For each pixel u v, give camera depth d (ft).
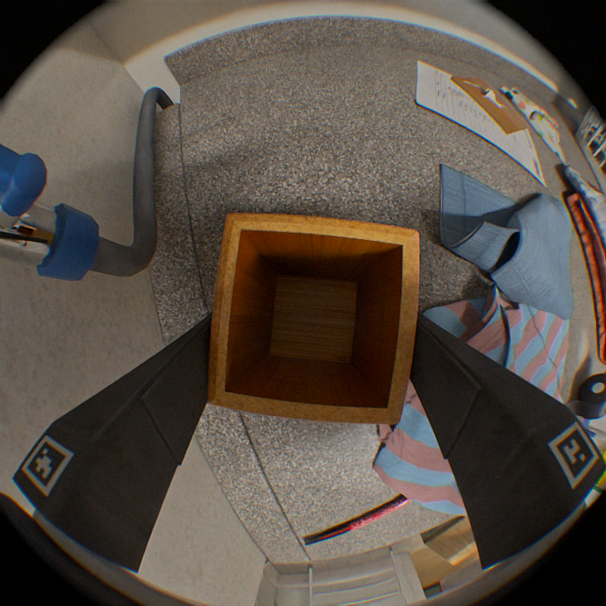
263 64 0.655
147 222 0.465
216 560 0.359
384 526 0.541
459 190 0.566
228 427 0.594
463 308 0.546
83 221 0.230
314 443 0.577
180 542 0.310
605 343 0.420
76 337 0.320
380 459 0.543
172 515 0.351
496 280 0.512
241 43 0.549
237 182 0.625
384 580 2.389
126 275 0.388
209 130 0.646
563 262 0.482
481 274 0.565
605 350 0.424
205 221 0.626
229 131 0.639
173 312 0.619
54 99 0.167
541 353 0.503
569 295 0.449
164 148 0.656
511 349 0.437
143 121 0.502
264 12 0.405
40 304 0.242
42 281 0.252
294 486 0.573
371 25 0.481
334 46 0.642
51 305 0.269
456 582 0.502
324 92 0.626
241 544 0.504
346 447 0.570
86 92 0.280
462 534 0.993
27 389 0.173
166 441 0.169
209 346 0.289
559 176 0.534
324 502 0.564
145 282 0.610
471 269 0.568
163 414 0.174
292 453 0.579
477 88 0.566
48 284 0.267
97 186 0.424
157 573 0.182
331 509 0.560
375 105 0.611
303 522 0.563
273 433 0.586
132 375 0.173
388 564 2.866
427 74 0.604
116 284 0.479
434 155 0.590
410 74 0.611
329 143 0.613
